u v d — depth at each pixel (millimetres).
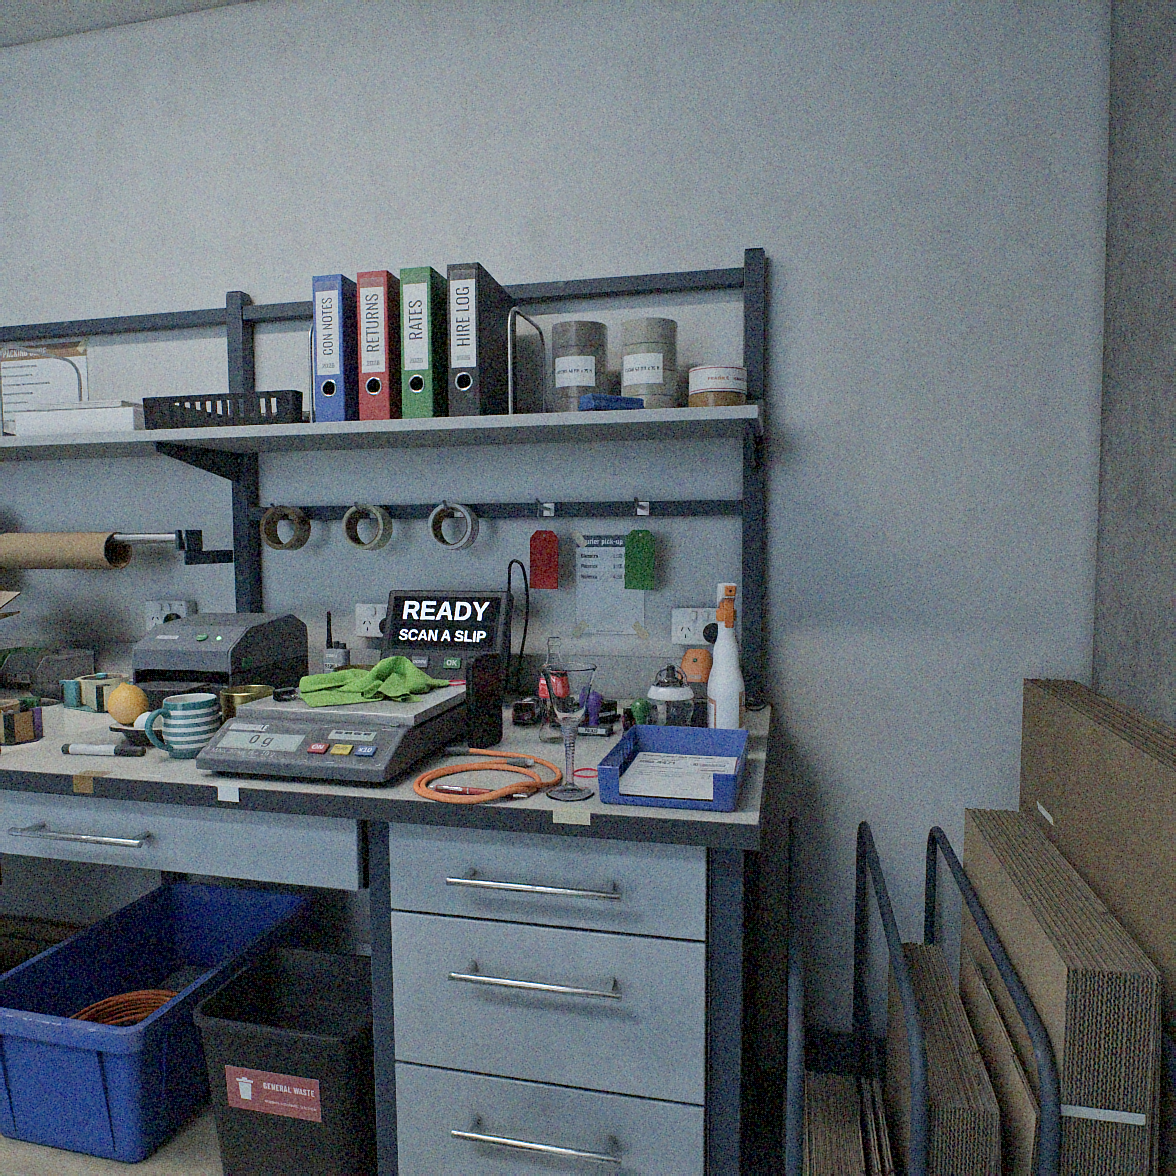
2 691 1920
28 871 2233
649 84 1724
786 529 1726
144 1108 1415
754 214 1696
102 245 2045
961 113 1597
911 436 1659
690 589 1779
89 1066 1402
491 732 1398
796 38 1654
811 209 1671
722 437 1688
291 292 1939
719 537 1758
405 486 1909
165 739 1327
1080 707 1286
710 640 1714
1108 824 1125
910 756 1702
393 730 1225
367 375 1566
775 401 1713
